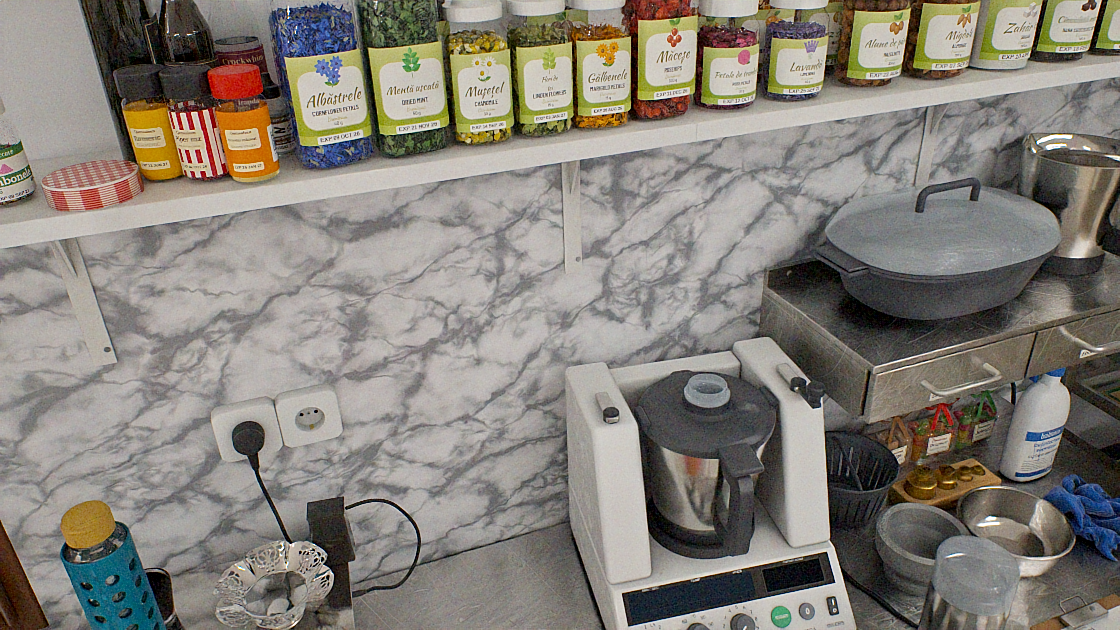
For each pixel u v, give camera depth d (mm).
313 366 1123
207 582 1151
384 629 1223
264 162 795
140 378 1045
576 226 1168
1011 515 1353
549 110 888
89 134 908
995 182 1432
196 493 1144
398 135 844
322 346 1115
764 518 1236
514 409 1276
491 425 1274
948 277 1114
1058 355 1257
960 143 1364
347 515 1175
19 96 869
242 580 1099
